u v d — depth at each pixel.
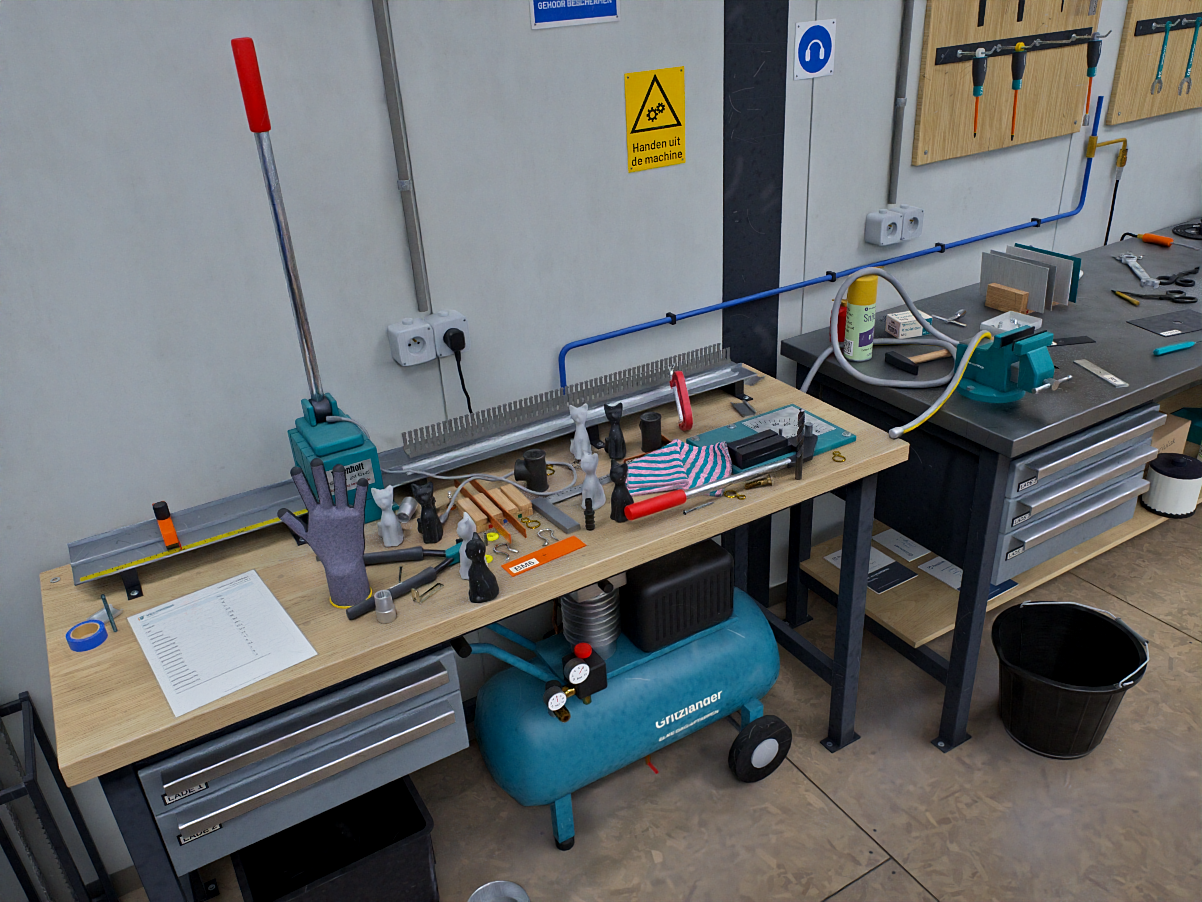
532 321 2.064
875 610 2.452
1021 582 2.522
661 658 2.093
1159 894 1.942
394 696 1.514
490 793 2.278
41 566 1.732
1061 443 2.040
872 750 2.331
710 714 2.148
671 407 2.153
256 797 1.451
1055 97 2.623
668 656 2.100
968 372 2.068
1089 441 2.053
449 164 1.837
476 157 1.859
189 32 1.534
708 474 1.852
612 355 2.208
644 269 2.162
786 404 2.133
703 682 2.110
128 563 1.607
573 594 1.936
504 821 2.202
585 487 1.756
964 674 2.210
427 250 1.880
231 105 1.605
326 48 1.647
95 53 1.480
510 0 1.777
